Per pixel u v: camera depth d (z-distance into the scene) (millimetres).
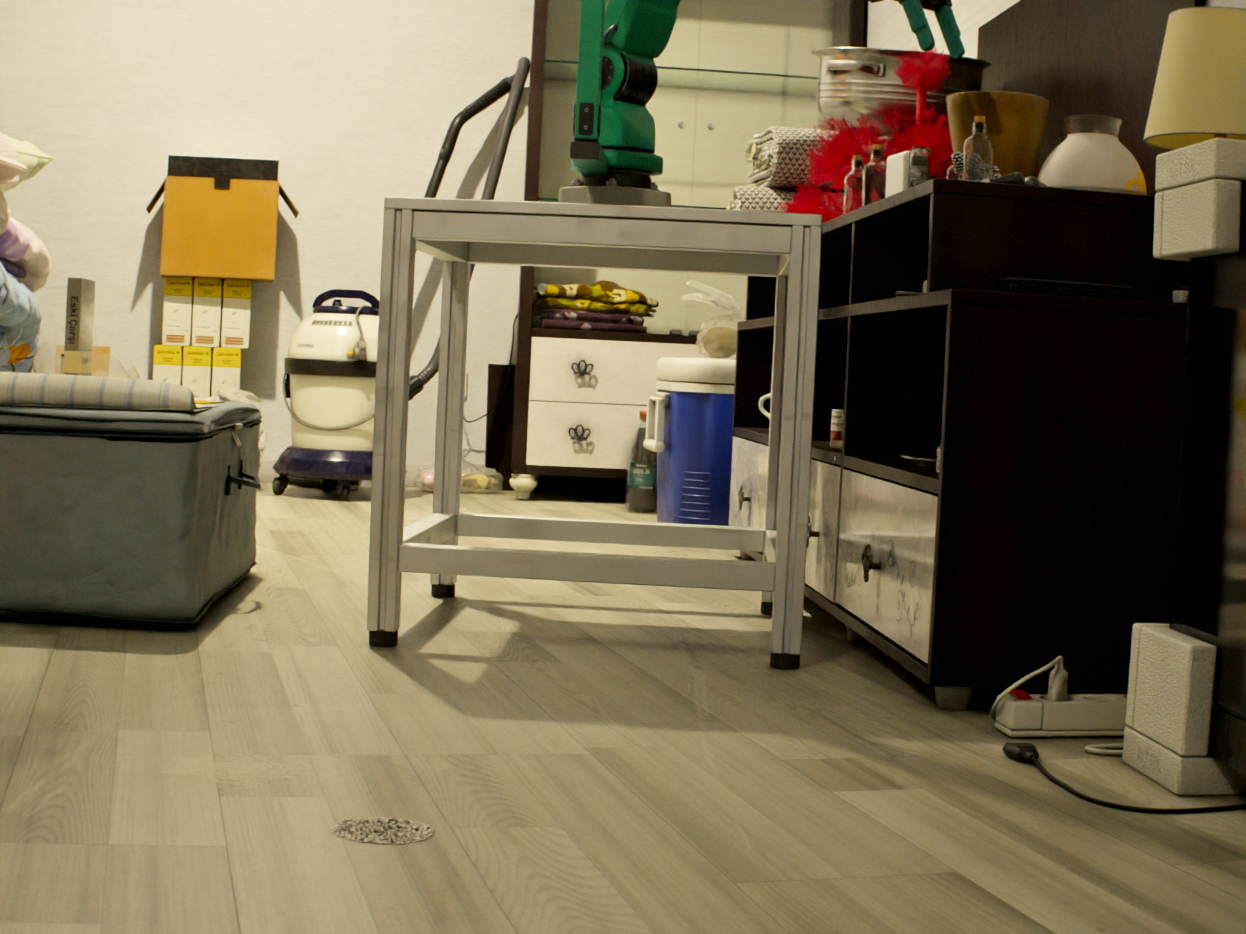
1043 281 2133
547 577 2426
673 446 4123
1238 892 1374
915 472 2265
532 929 1236
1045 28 3429
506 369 5590
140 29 5249
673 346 5214
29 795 1502
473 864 1394
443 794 1620
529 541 4019
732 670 2393
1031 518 2117
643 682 2269
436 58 5492
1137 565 2132
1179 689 1729
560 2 5507
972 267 2207
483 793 1633
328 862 1373
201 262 5101
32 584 2428
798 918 1290
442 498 2980
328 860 1378
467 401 5583
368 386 4891
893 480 2362
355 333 4870
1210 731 1720
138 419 2432
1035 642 2126
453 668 2301
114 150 5253
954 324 2097
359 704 2024
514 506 4987
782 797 1673
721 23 5553
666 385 4197
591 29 2435
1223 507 1718
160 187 5067
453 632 2610
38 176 5197
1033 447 2113
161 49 5270
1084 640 2131
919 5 2291
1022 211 2209
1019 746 1872
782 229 2391
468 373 5579
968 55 4082
